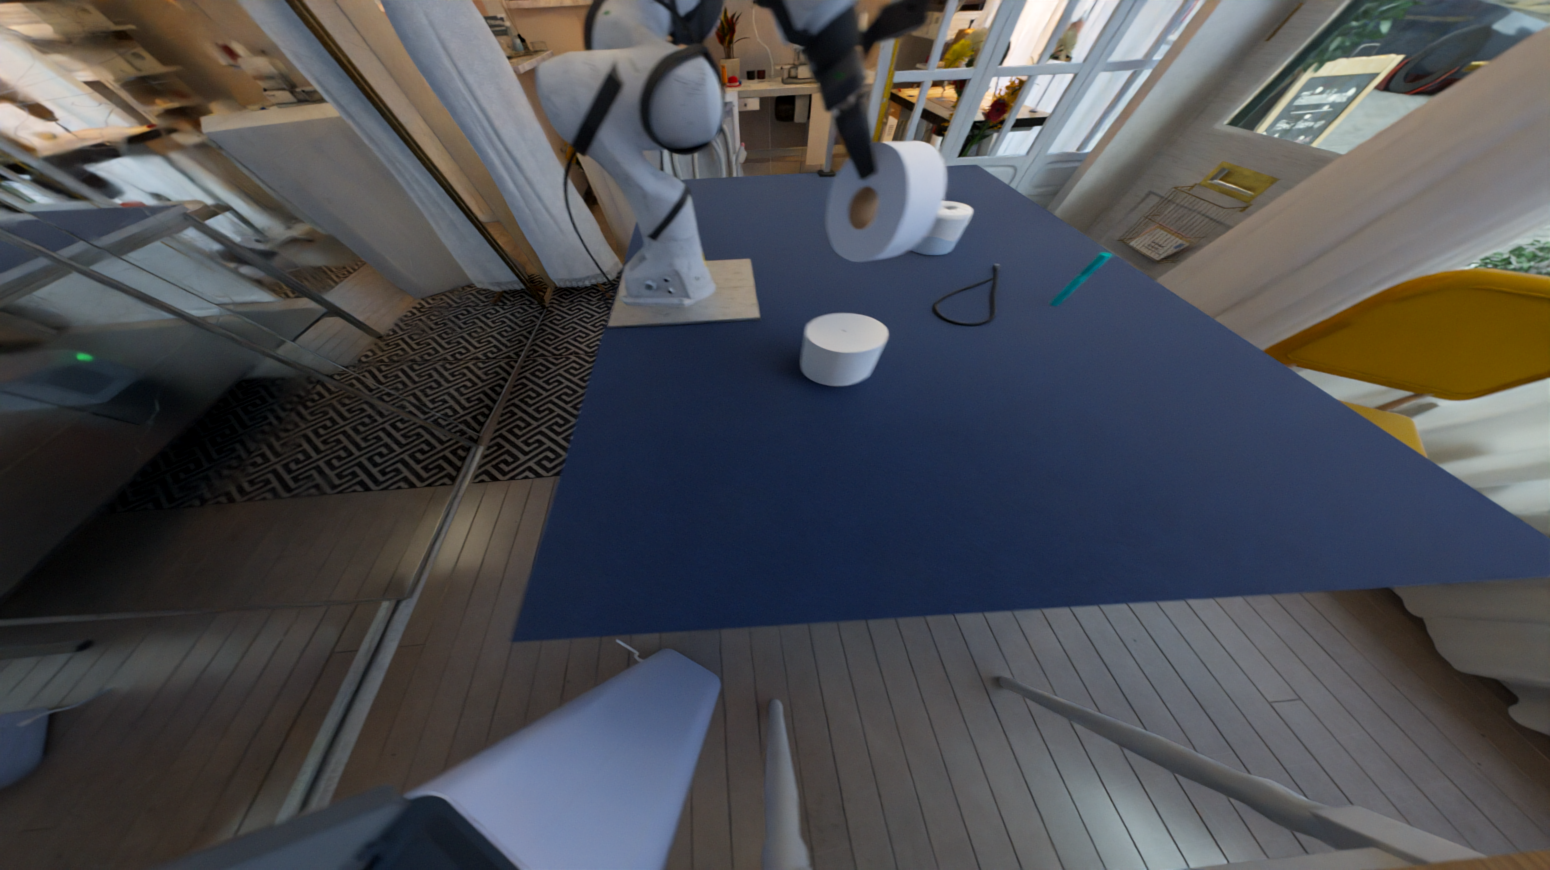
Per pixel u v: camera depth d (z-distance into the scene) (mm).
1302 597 979
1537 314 638
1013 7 1153
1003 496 447
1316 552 394
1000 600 373
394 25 1064
